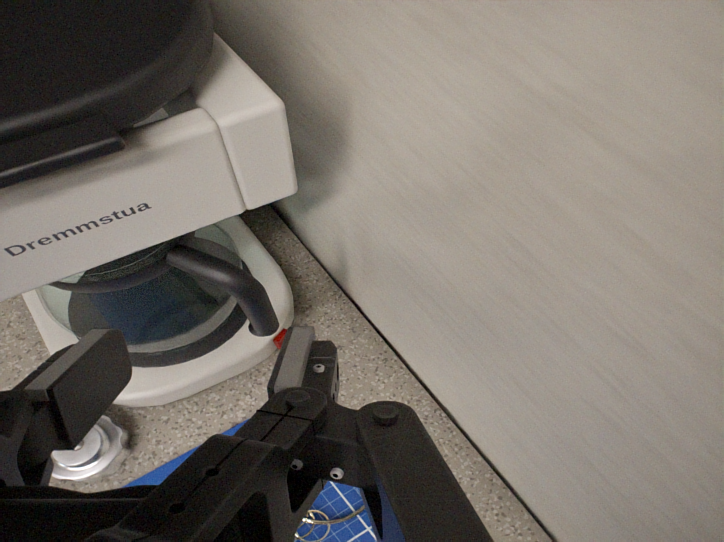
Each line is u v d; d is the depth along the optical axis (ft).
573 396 0.800
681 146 0.421
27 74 0.587
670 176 0.445
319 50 0.857
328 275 1.638
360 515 1.268
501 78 0.547
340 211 1.234
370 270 1.297
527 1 0.466
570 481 0.995
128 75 0.593
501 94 0.560
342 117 0.929
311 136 1.113
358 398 1.431
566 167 0.541
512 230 0.686
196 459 0.318
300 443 0.362
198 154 0.706
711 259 0.458
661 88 0.408
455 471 1.334
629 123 0.449
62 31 0.630
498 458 1.290
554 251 0.637
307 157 1.213
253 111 0.693
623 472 0.804
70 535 0.288
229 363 1.352
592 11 0.420
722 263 0.451
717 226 0.435
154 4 0.661
